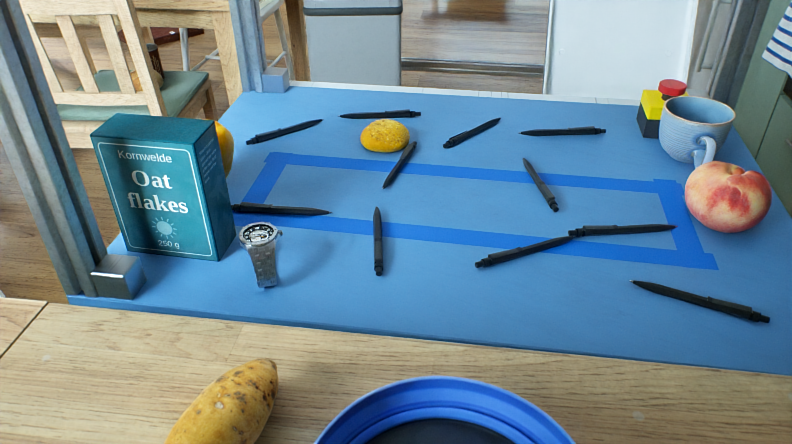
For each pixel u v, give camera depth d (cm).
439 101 110.2
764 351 61.5
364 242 76.8
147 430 44.2
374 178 89.1
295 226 79.6
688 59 176.5
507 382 47.4
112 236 215.7
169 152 65.9
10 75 53.8
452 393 44.1
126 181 69.3
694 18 173.5
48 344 51.1
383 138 93.4
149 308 68.4
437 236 77.6
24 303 55.2
